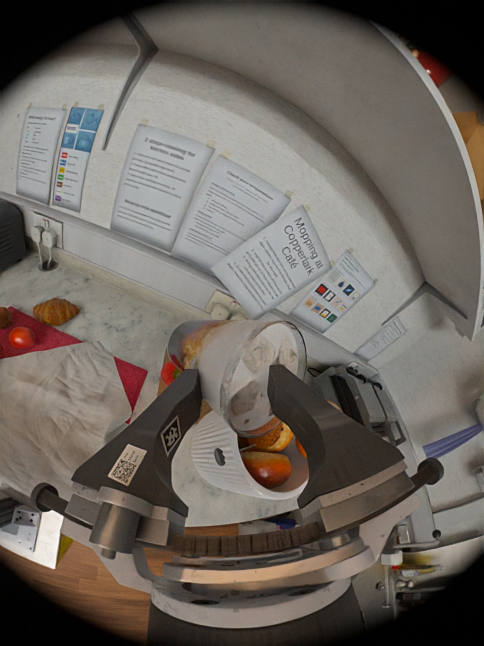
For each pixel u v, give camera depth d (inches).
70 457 6.58
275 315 21.06
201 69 4.56
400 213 11.59
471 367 14.96
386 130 4.38
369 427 16.37
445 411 17.14
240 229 15.61
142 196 12.57
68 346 11.58
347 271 18.40
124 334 16.43
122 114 6.50
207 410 15.97
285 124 8.47
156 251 16.43
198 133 9.12
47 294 12.69
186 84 5.55
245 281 17.61
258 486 6.31
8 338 7.59
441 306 17.78
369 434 2.03
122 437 2.11
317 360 28.11
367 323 24.61
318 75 3.11
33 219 9.69
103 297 17.54
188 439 13.09
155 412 2.73
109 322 16.14
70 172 8.94
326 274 18.83
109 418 9.87
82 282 16.75
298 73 3.52
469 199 3.20
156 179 11.64
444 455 13.34
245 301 18.89
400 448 21.17
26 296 10.68
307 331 23.51
